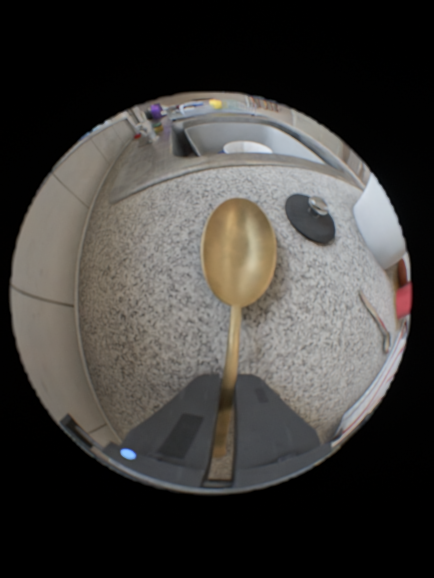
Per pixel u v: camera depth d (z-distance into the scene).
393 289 0.083
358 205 0.095
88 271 0.139
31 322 0.051
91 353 0.122
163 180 0.144
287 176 0.130
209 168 0.140
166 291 0.122
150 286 0.124
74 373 0.098
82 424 0.058
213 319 0.114
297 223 0.111
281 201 0.124
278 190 0.127
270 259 0.100
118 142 0.177
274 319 0.108
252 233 0.114
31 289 0.057
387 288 0.089
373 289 0.096
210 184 0.136
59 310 0.103
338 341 0.097
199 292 0.118
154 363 0.113
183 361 0.111
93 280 0.135
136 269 0.129
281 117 0.435
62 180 0.064
